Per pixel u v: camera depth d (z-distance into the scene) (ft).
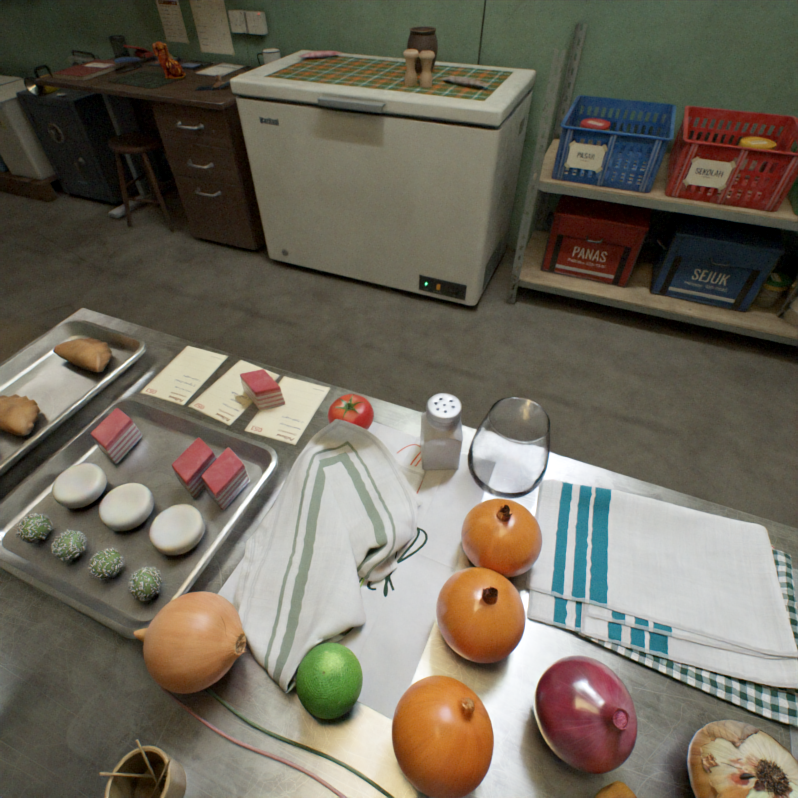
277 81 6.235
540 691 1.292
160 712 1.404
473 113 5.469
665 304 6.676
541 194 7.735
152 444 2.089
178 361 2.469
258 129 6.693
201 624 1.331
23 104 9.066
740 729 1.225
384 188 6.526
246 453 2.023
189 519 1.752
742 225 6.300
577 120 6.765
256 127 6.685
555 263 7.117
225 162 7.498
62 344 2.436
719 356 6.601
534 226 8.078
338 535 1.697
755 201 5.627
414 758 1.157
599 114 6.618
